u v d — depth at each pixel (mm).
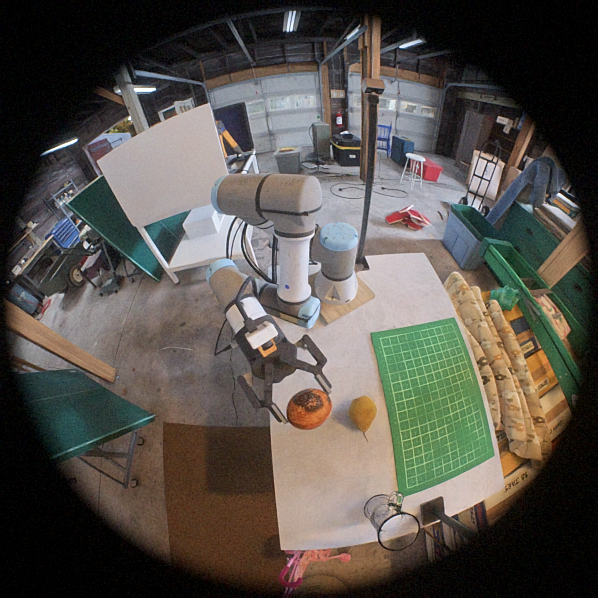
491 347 559
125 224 1577
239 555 563
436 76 2437
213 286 349
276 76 2738
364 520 265
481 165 2455
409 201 2431
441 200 2478
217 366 1366
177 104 2449
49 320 1921
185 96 2795
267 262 1910
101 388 1139
